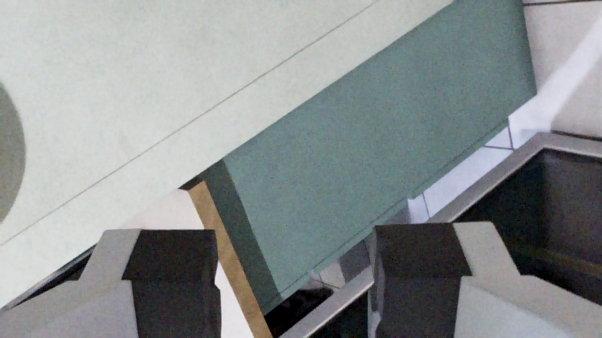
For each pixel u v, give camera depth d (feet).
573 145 4.809
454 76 4.532
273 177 4.042
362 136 4.286
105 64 3.160
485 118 4.772
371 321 0.333
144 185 3.409
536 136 5.028
